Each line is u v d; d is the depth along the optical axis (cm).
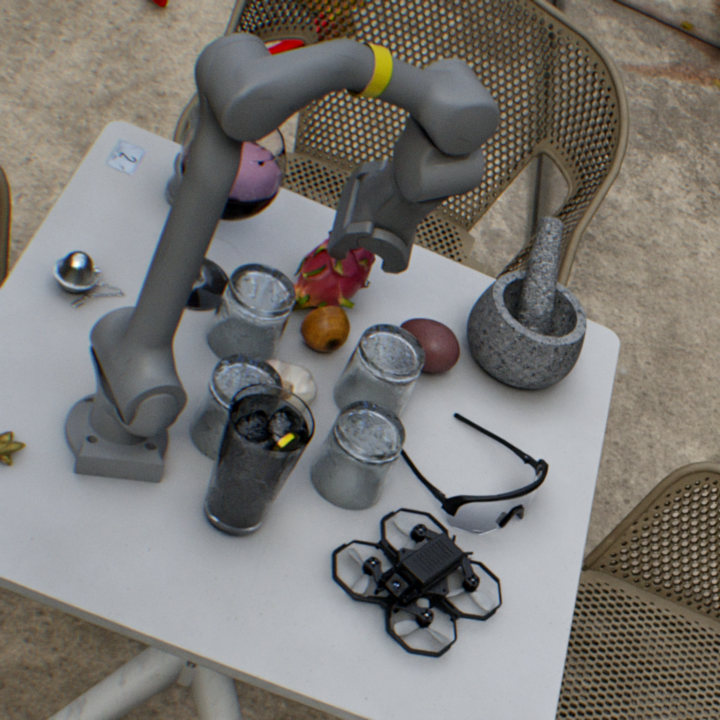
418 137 147.7
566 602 174.5
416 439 179.4
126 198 182.2
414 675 159.2
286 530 163.1
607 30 404.7
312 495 167.6
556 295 192.7
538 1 237.2
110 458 154.8
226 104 127.3
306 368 171.5
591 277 336.7
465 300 197.9
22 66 298.5
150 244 179.4
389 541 168.5
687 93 402.3
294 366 170.9
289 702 238.9
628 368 323.5
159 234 181.0
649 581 221.9
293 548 162.1
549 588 174.6
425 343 182.5
